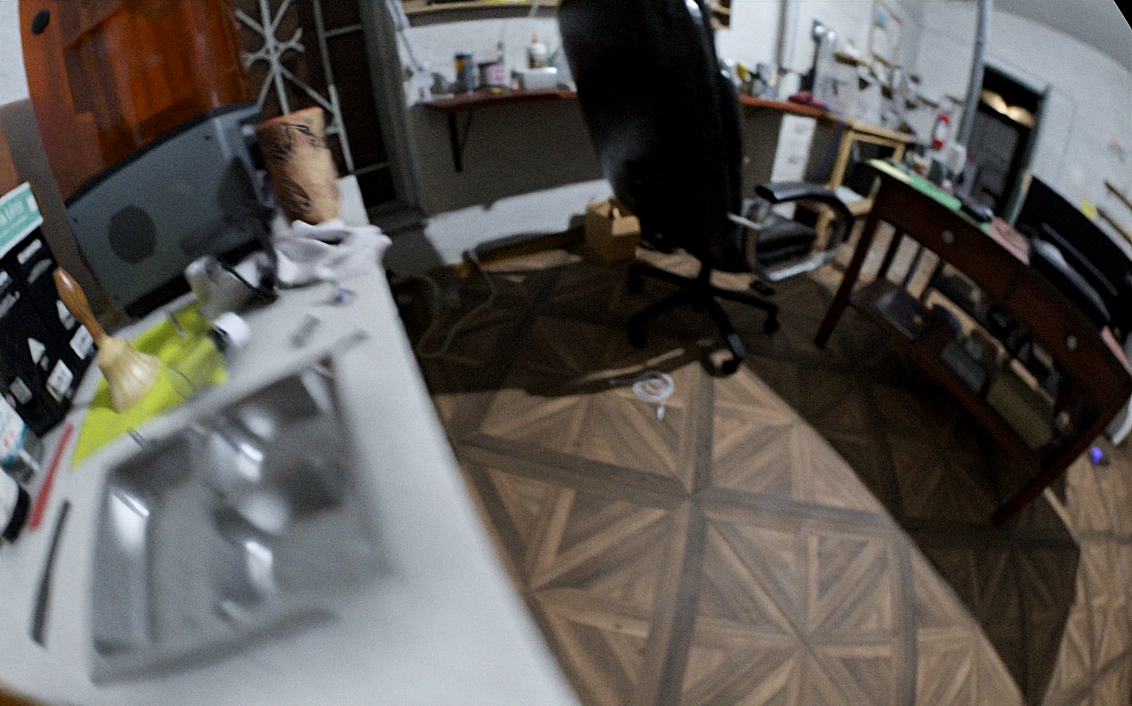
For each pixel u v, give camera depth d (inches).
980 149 120.10
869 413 42.68
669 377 48.96
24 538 5.04
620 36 23.12
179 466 7.68
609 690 25.09
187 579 6.09
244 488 6.38
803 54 64.31
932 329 40.90
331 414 7.74
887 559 28.97
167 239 13.33
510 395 47.86
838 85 59.46
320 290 14.43
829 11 56.19
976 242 24.38
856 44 62.36
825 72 56.26
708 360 50.88
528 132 56.28
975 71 22.99
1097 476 22.74
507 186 61.34
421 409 9.83
